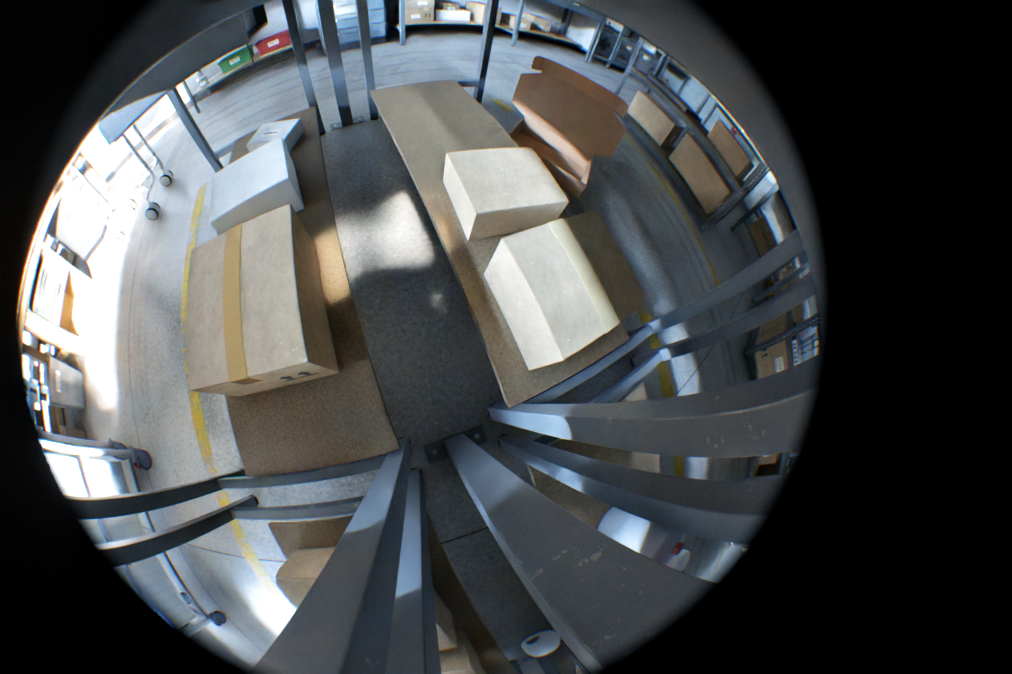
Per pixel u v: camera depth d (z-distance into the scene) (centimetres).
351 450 53.1
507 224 66.7
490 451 70.1
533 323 50.9
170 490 28.9
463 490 66.0
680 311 51.8
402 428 72.4
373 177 101.7
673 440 12.3
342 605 6.6
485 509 22.6
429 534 46.3
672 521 9.7
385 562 12.9
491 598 48.9
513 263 50.6
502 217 62.9
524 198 61.2
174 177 111.2
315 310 54.0
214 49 26.5
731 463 52.1
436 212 73.2
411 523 33.0
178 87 121.6
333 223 71.8
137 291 84.0
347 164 104.5
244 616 31.0
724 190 74.2
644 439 16.0
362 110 120.0
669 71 196.5
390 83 131.9
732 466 50.9
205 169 110.0
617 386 60.0
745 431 5.0
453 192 70.4
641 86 203.6
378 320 82.7
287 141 79.1
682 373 75.8
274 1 97.1
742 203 141.1
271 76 152.2
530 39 202.5
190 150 120.4
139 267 88.8
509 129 116.1
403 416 73.5
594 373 61.0
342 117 109.0
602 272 49.6
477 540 59.6
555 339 44.9
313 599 6.9
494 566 55.2
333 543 44.1
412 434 71.8
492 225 65.5
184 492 33.2
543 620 39.7
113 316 78.4
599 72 184.1
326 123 116.4
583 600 5.0
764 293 72.7
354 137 111.2
